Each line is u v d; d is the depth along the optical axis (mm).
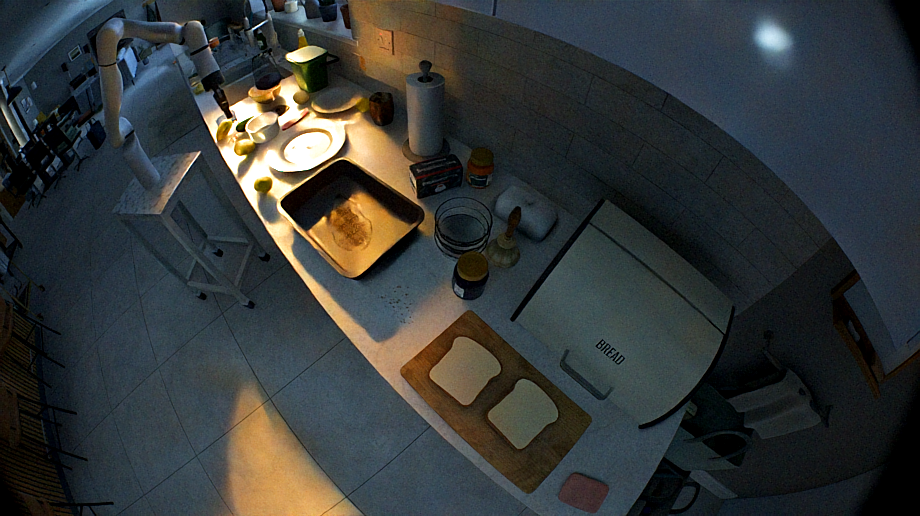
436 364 539
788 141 127
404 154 910
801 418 327
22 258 1421
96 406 940
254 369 1331
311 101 1125
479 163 775
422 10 723
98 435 825
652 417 436
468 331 591
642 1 162
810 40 71
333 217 771
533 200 716
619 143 578
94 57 4076
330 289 655
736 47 127
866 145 60
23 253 1468
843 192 93
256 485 972
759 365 500
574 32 223
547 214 716
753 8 98
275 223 758
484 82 748
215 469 973
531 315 571
